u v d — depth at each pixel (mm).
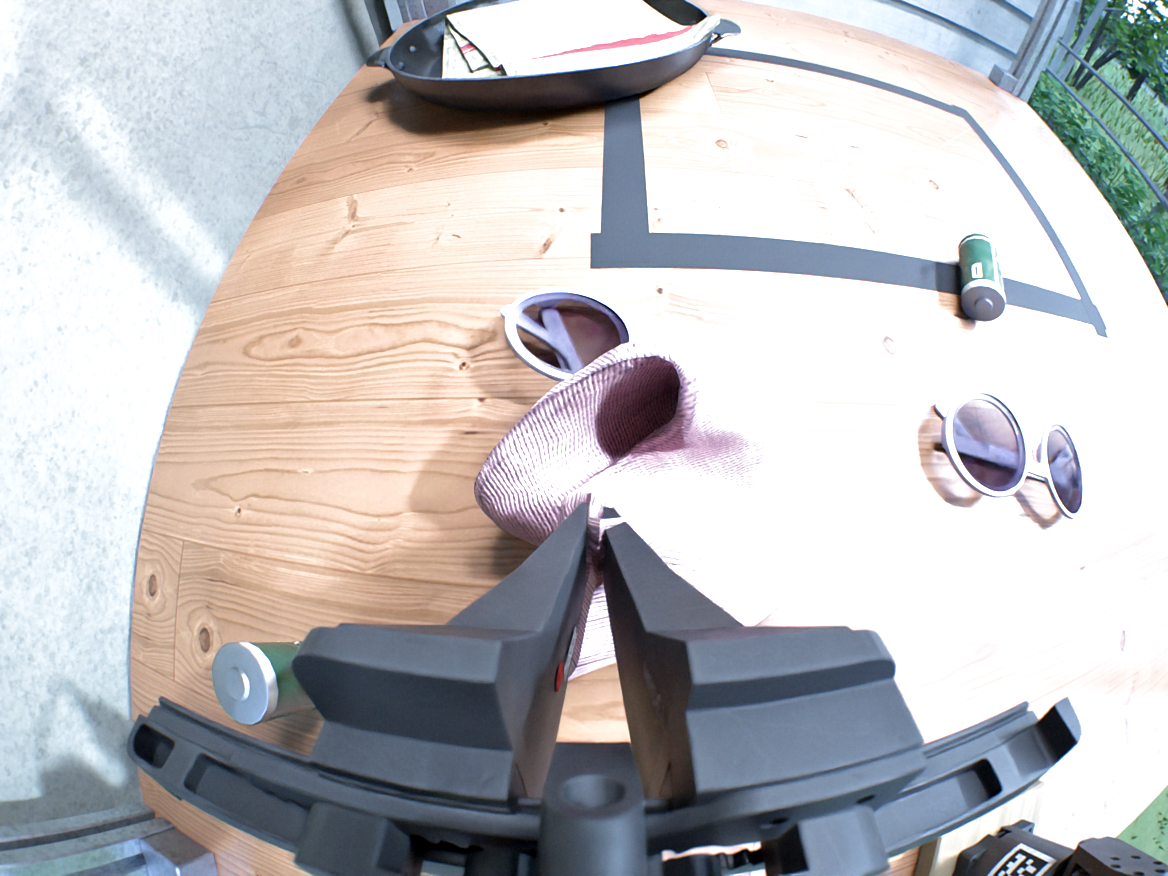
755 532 180
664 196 272
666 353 136
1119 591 155
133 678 169
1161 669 120
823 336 230
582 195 275
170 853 104
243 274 276
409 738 51
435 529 202
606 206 270
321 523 205
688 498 175
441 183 290
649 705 68
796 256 251
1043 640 157
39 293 155
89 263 202
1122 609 150
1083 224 284
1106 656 141
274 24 329
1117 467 186
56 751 115
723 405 148
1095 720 126
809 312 236
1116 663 137
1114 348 222
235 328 257
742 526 178
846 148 297
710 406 145
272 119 399
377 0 505
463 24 340
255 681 123
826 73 355
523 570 88
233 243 391
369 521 205
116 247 229
